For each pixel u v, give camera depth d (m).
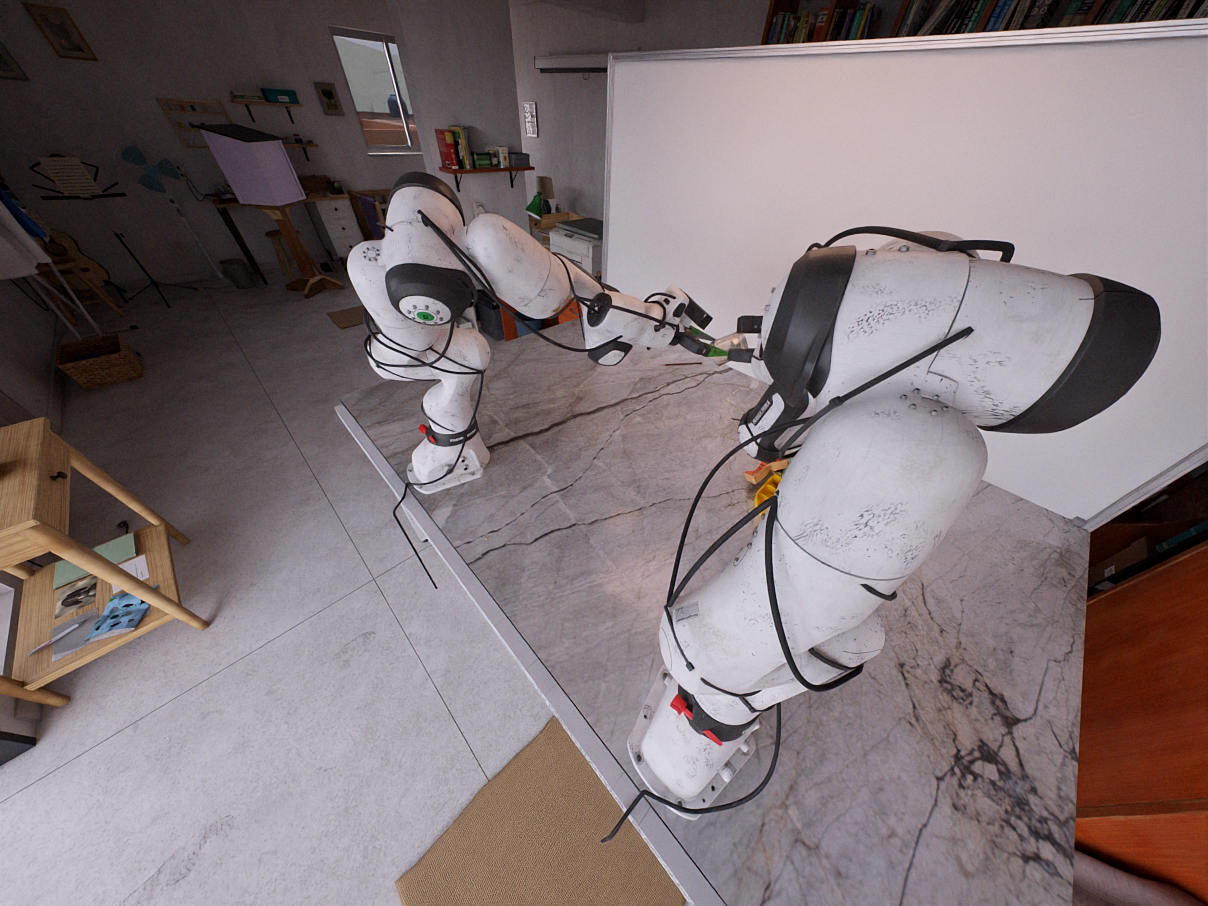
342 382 2.842
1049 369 0.220
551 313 0.655
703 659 0.362
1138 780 0.766
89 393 2.600
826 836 0.545
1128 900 0.737
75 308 2.906
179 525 1.860
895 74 0.881
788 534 0.289
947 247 0.248
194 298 3.822
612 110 1.410
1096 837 0.804
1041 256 0.849
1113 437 0.897
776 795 0.575
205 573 1.684
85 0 3.039
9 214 1.909
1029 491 1.052
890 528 0.232
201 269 4.165
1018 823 0.567
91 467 1.438
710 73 1.139
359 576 1.704
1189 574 0.956
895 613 0.799
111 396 2.587
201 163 3.808
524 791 1.192
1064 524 1.004
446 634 1.535
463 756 1.253
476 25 2.523
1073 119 0.746
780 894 0.503
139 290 3.899
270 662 1.434
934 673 0.715
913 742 0.633
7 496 1.075
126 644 1.461
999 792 0.592
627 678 0.683
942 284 0.231
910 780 0.597
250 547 1.788
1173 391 0.808
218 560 1.732
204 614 1.554
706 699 0.510
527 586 0.805
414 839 1.110
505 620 0.753
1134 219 0.748
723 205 1.284
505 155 2.930
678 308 0.762
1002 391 0.234
